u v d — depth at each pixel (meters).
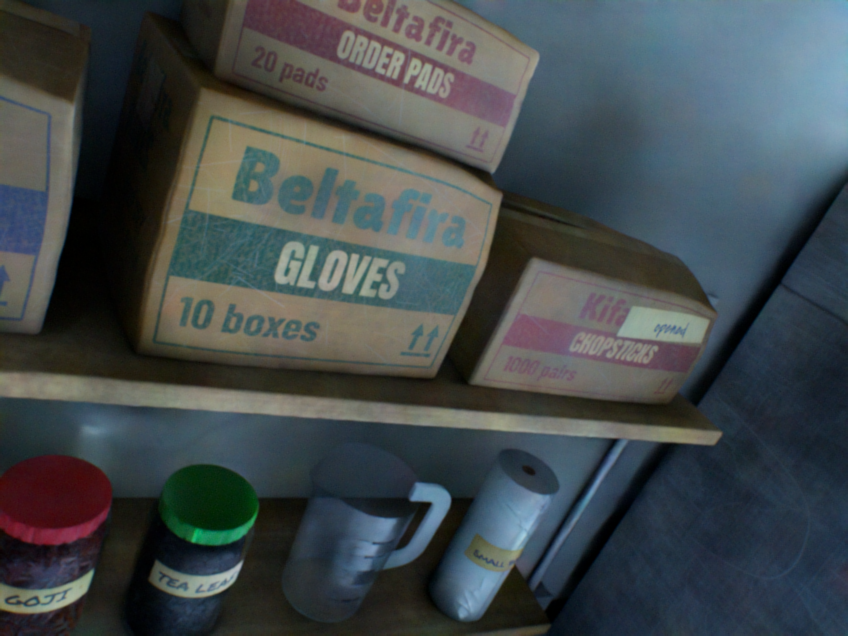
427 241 0.464
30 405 0.661
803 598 0.896
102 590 0.653
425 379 0.541
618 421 0.618
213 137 0.364
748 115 0.842
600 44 0.706
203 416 0.749
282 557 0.775
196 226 0.385
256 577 0.737
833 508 0.882
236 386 0.433
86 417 0.692
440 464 0.953
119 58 0.539
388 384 0.511
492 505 0.745
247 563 0.748
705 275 0.970
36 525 0.511
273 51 0.378
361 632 0.729
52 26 0.381
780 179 0.927
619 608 1.137
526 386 0.588
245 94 0.376
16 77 0.332
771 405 0.971
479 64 0.432
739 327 1.070
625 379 0.635
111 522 0.724
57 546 0.537
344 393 0.476
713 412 1.045
